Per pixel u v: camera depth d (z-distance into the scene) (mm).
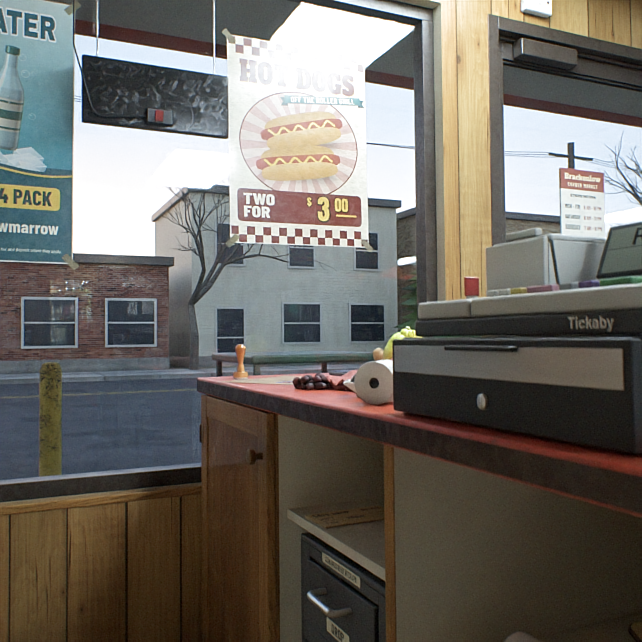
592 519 1107
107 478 1812
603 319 649
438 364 847
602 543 1115
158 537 1818
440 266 2253
